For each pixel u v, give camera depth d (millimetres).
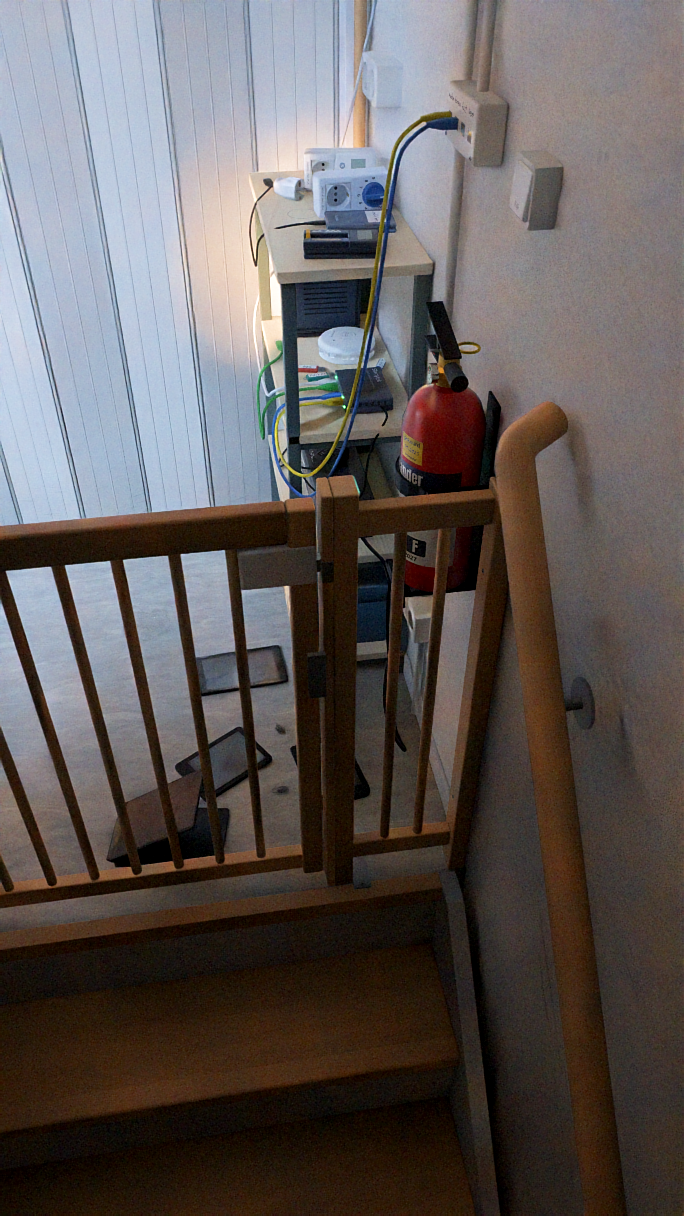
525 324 1012
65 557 1040
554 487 976
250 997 1622
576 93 822
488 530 1126
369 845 1510
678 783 764
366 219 1467
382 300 1789
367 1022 1587
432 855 1599
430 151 1328
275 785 1718
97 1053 1549
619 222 765
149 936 1508
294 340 1416
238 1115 1603
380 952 1685
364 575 1843
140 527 1029
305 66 1719
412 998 1619
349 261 1367
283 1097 1582
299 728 1290
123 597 1096
